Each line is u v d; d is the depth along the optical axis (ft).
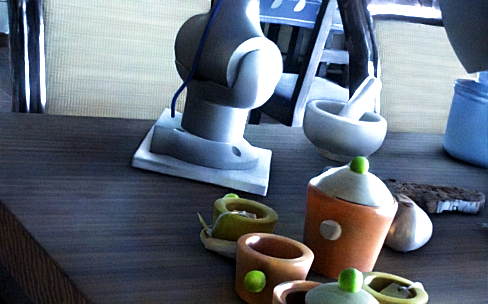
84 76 5.138
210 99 3.134
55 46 5.037
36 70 4.957
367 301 1.933
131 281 2.248
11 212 2.506
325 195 2.465
